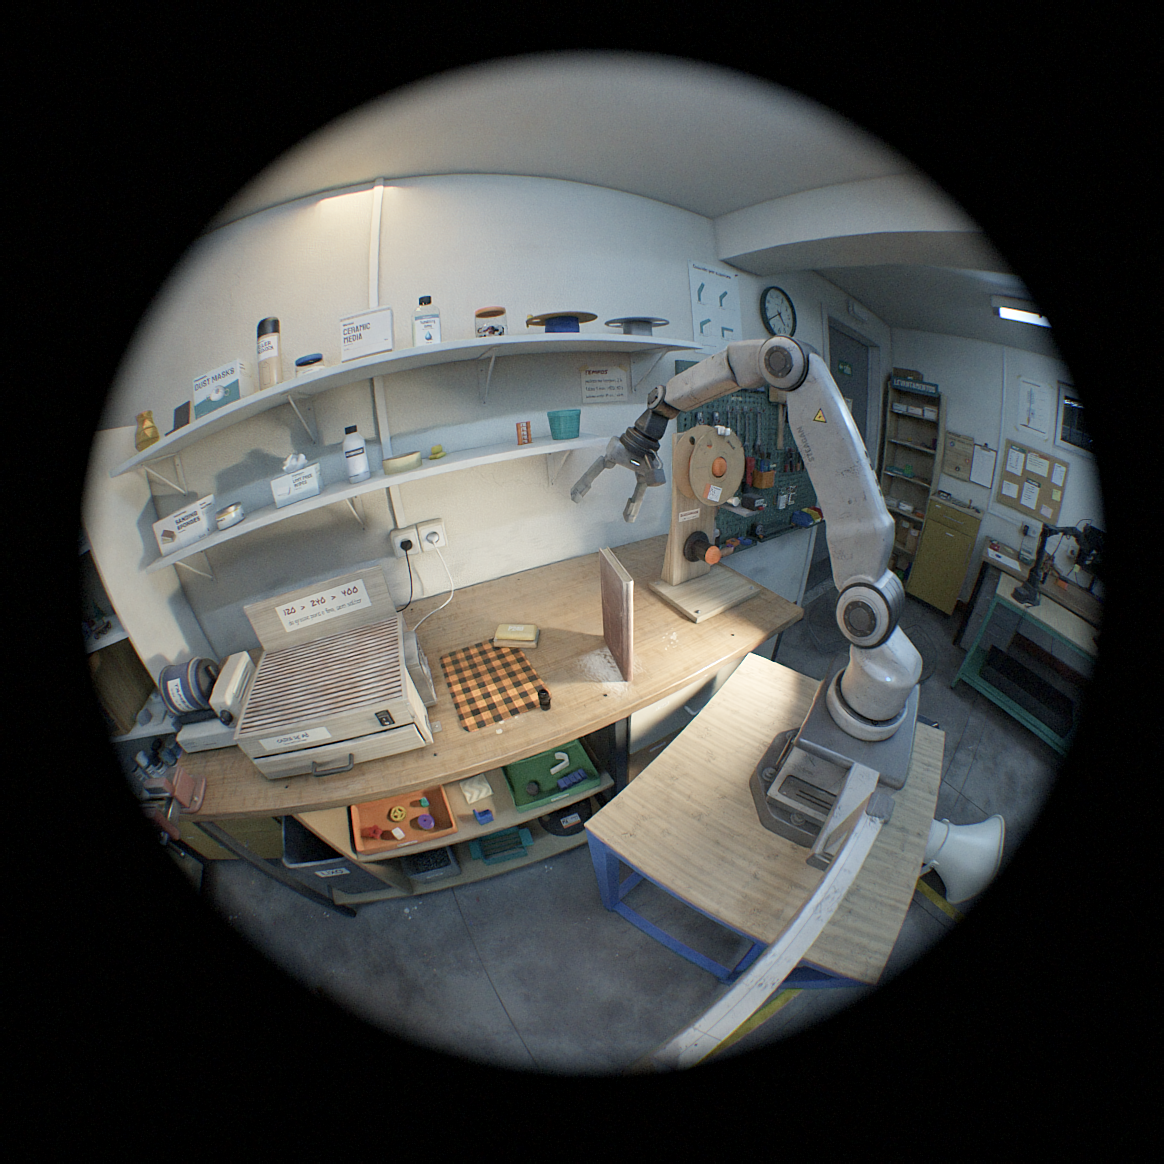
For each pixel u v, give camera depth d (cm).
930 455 202.4
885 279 108.0
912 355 184.0
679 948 61.6
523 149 52.3
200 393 42.0
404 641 69.0
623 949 70.2
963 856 44.9
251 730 41.6
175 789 26.2
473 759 57.6
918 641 179.4
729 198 78.7
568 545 130.3
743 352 37.5
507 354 93.1
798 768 35.8
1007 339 90.0
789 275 126.9
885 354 196.2
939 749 42.0
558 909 85.9
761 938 25.1
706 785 51.1
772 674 72.6
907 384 180.5
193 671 43.8
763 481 154.8
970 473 170.2
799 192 61.9
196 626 67.9
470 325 86.2
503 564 121.3
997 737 93.7
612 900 73.2
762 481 154.5
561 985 57.3
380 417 84.0
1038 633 121.9
